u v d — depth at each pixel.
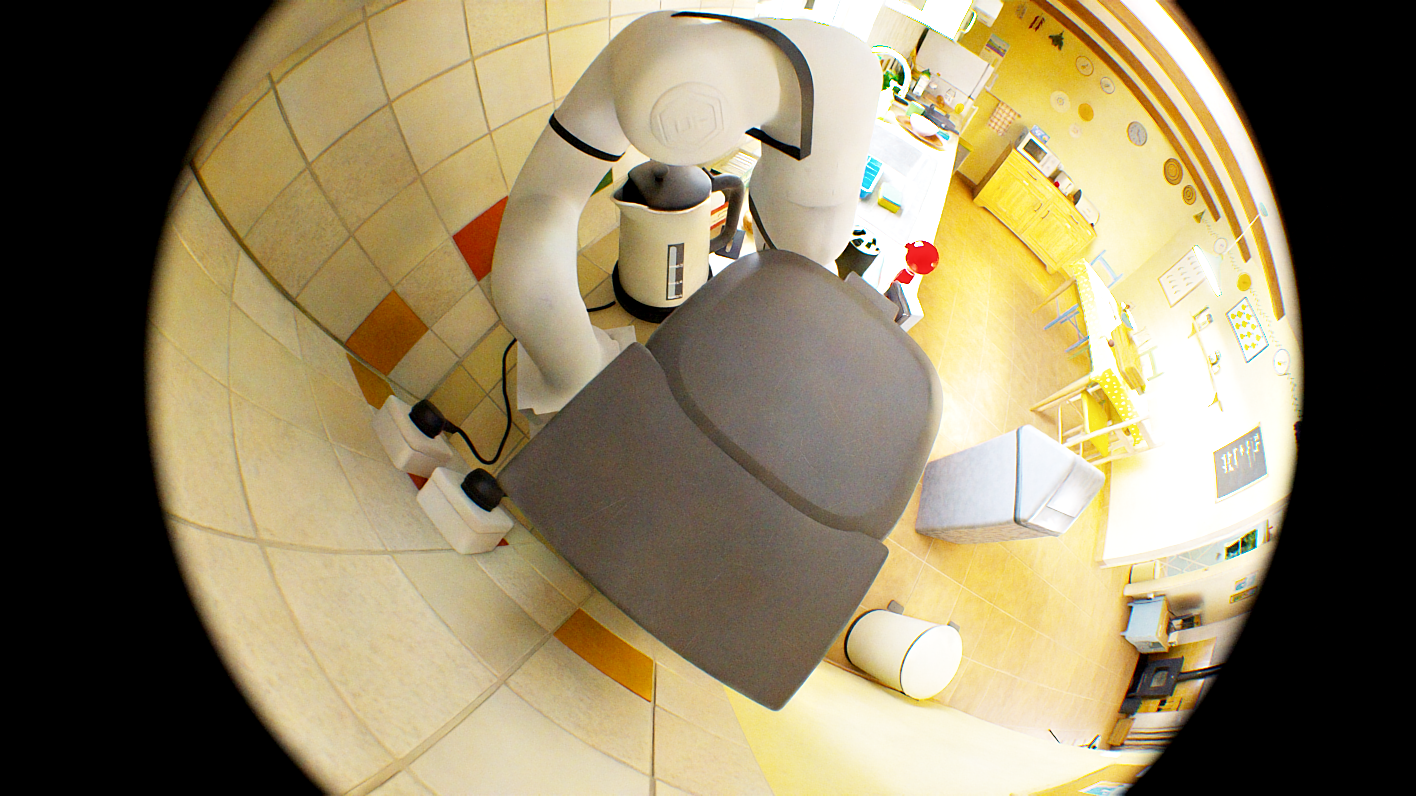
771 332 0.203
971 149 2.670
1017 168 2.372
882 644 0.918
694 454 0.166
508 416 0.448
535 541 0.378
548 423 0.160
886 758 0.232
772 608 0.140
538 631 0.189
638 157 0.561
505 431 0.440
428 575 0.140
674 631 0.128
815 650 0.132
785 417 0.182
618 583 0.134
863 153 0.187
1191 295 1.100
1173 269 1.383
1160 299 1.591
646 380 0.178
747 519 0.157
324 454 0.118
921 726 0.450
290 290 0.152
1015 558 1.373
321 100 0.086
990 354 1.973
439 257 0.336
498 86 0.253
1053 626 1.177
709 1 0.372
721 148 0.168
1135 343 1.216
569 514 0.143
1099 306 1.434
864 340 0.213
